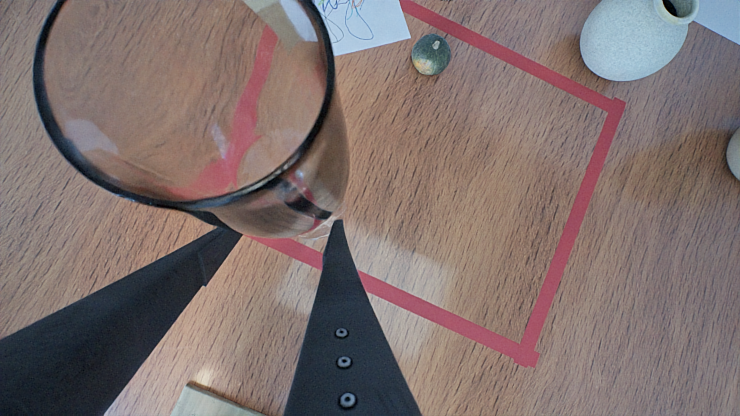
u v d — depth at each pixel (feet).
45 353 0.212
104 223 1.754
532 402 1.890
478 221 1.960
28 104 1.772
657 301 2.025
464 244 1.938
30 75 1.787
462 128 2.005
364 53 1.989
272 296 1.804
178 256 0.361
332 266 0.346
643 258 2.043
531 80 2.082
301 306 1.814
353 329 0.244
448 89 2.020
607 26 1.788
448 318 1.887
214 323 1.761
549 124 2.065
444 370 1.858
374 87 1.975
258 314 1.788
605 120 2.106
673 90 2.179
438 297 1.894
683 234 2.086
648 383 1.970
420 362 1.849
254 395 1.747
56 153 1.763
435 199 1.947
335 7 1.983
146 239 1.767
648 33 1.701
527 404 1.886
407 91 1.993
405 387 0.198
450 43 2.051
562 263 1.986
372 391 0.189
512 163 2.016
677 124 2.157
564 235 2.004
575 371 1.932
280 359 1.777
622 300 2.003
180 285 0.341
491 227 1.964
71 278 1.713
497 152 2.013
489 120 2.028
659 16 1.638
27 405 0.188
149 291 0.297
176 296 0.334
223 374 1.742
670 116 2.158
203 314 1.760
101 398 0.240
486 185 1.986
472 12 2.086
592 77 2.127
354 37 1.983
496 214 1.975
